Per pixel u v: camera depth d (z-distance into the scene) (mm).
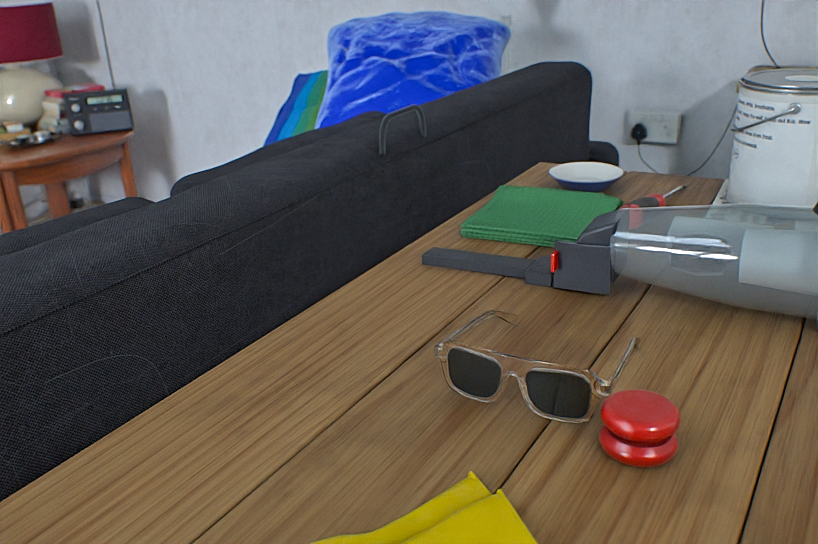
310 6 2922
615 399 569
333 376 690
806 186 973
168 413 646
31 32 3148
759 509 509
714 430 591
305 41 2988
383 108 1848
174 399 666
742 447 571
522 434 597
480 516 489
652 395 572
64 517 532
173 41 3324
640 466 550
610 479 543
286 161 1074
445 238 1001
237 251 890
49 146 3022
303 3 2933
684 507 514
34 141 3050
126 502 543
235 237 890
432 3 2674
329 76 1960
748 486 531
